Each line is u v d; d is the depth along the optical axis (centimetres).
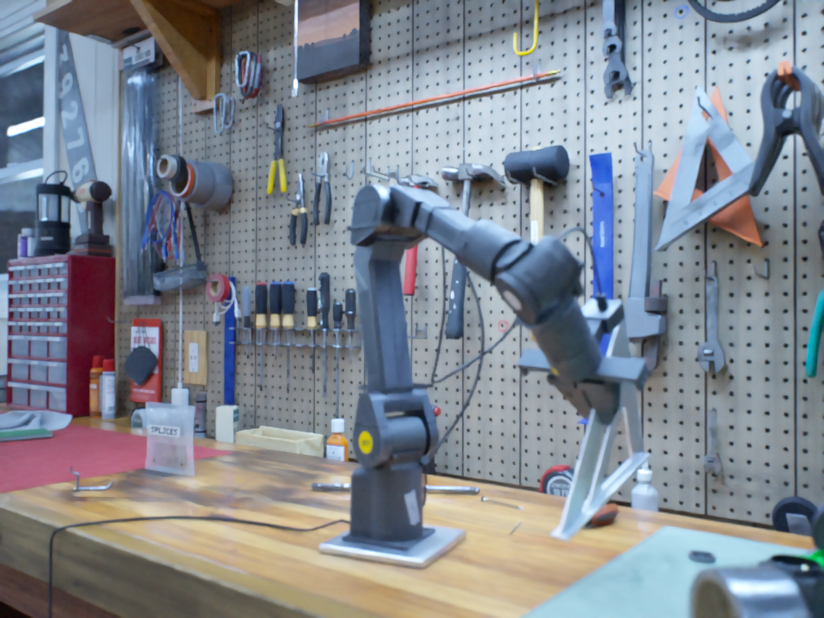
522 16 138.3
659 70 122.4
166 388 205.3
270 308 173.7
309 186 172.1
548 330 76.8
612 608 73.3
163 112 208.3
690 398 118.7
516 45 135.4
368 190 91.5
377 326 93.4
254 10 184.8
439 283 149.1
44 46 276.1
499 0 141.4
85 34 210.5
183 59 187.2
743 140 114.3
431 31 151.1
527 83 137.5
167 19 183.6
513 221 138.9
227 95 190.8
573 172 131.6
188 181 180.0
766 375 111.9
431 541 92.0
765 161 98.9
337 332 162.1
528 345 136.6
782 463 110.4
